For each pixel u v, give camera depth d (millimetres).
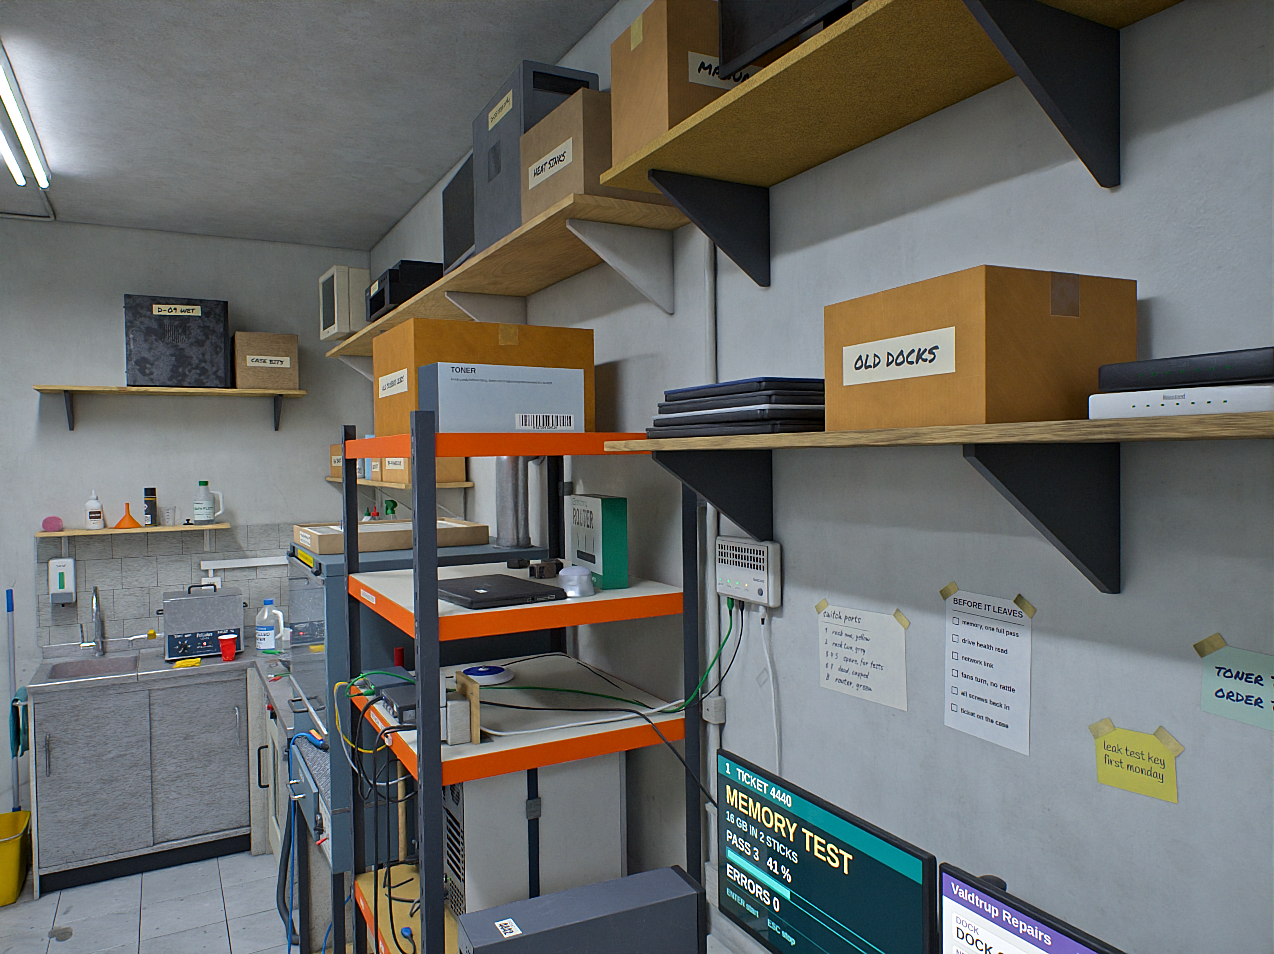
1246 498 958
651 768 2152
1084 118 1039
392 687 2076
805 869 1348
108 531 4096
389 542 2664
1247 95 948
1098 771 1117
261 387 4323
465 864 1959
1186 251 1007
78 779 3725
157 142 3133
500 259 2263
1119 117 1071
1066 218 1139
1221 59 970
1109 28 1059
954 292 967
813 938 1335
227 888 3734
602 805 2121
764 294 1707
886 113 1322
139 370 4093
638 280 1959
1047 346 968
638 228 1957
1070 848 1156
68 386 3922
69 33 2329
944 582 1331
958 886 1087
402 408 2009
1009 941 1022
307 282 4659
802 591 1627
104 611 4231
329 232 4410
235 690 4033
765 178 1626
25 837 3800
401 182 3627
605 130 1810
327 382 4715
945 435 940
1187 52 1001
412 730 1822
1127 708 1082
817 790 1604
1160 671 1045
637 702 2004
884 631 1443
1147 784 1062
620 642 2282
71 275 4156
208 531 4438
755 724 1768
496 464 2677
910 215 1373
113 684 3780
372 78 2631
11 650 3957
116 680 3767
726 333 1824
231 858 4015
